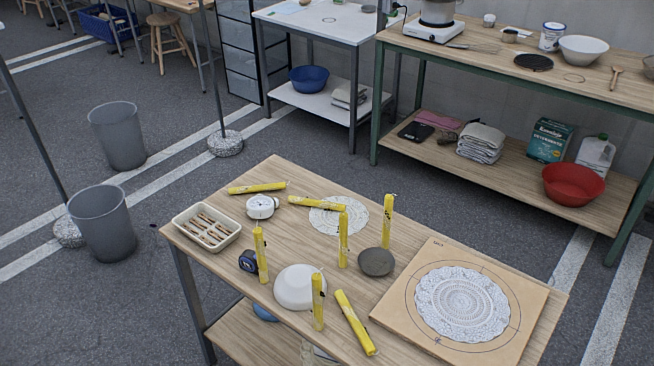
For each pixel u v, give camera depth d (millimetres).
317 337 1182
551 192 2439
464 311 1215
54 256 2467
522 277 1304
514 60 2228
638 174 2695
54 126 3515
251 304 1920
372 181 2951
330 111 3216
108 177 3008
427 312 1213
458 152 2824
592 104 2039
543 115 2876
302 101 3333
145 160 3131
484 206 2752
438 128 3066
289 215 1545
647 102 1925
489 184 2596
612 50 2352
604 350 2005
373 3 3232
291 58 4013
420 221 2655
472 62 2270
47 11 5636
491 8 2748
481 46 2408
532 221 2647
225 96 3871
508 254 2450
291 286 1241
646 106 1899
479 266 1337
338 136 3370
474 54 2328
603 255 2438
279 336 1800
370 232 1479
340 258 1340
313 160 3137
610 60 2257
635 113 1950
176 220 1486
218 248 1399
